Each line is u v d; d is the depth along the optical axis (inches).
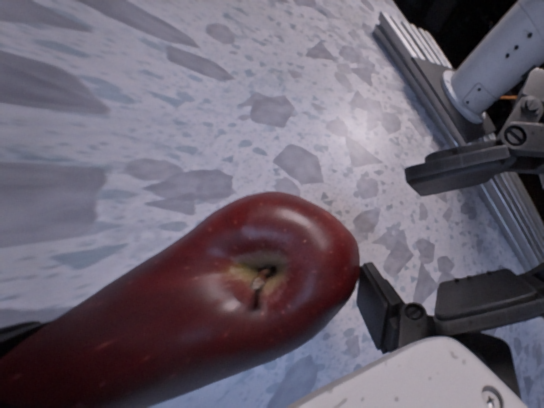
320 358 3.93
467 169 2.21
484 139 13.18
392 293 2.82
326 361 3.99
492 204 12.25
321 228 2.54
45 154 2.65
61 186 2.60
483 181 3.09
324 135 6.19
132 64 3.39
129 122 3.09
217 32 4.54
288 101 5.57
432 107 11.16
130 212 2.77
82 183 2.67
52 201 2.54
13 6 3.07
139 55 3.49
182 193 3.19
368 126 7.78
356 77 8.24
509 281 2.48
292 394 3.28
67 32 3.18
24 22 3.04
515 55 8.04
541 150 2.24
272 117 5.06
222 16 4.78
